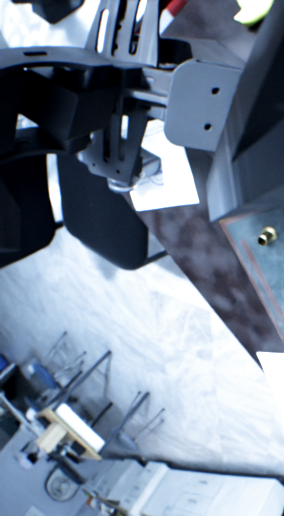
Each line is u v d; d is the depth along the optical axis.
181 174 0.459
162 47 0.163
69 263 2.082
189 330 1.996
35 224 0.998
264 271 0.503
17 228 0.058
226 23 0.286
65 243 1.951
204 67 0.125
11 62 0.079
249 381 2.091
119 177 0.213
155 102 0.139
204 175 0.448
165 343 2.209
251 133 0.054
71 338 2.902
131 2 0.121
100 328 2.489
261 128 0.053
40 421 2.601
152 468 4.046
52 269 2.240
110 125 0.198
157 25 0.133
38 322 3.074
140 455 4.578
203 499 3.119
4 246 0.052
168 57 0.175
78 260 2.012
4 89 0.085
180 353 2.211
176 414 2.927
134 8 0.124
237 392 2.236
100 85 0.125
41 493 5.318
